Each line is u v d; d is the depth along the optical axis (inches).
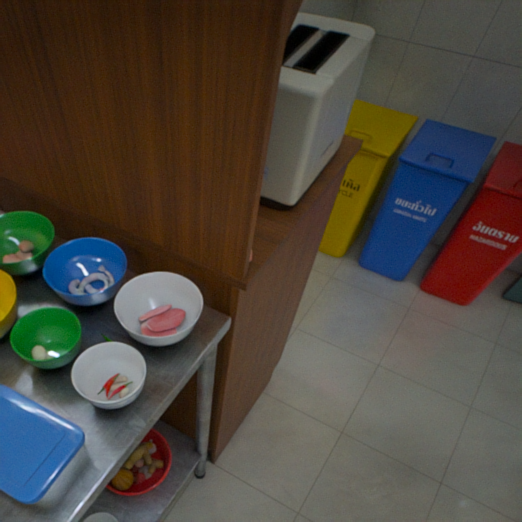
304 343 65.17
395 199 60.37
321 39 24.25
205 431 40.87
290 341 65.41
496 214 54.71
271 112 16.97
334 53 23.47
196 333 25.94
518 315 67.05
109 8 17.03
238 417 53.18
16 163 28.54
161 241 26.48
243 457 56.17
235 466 55.58
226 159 19.42
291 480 54.49
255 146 18.15
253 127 17.55
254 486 54.20
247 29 14.92
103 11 17.26
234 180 20.06
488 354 63.50
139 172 23.01
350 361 63.37
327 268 72.93
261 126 17.33
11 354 25.43
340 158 31.13
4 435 19.13
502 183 52.48
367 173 59.60
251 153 18.50
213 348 28.27
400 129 58.75
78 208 28.61
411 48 56.84
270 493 53.71
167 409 50.00
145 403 23.59
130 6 16.52
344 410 59.33
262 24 14.56
